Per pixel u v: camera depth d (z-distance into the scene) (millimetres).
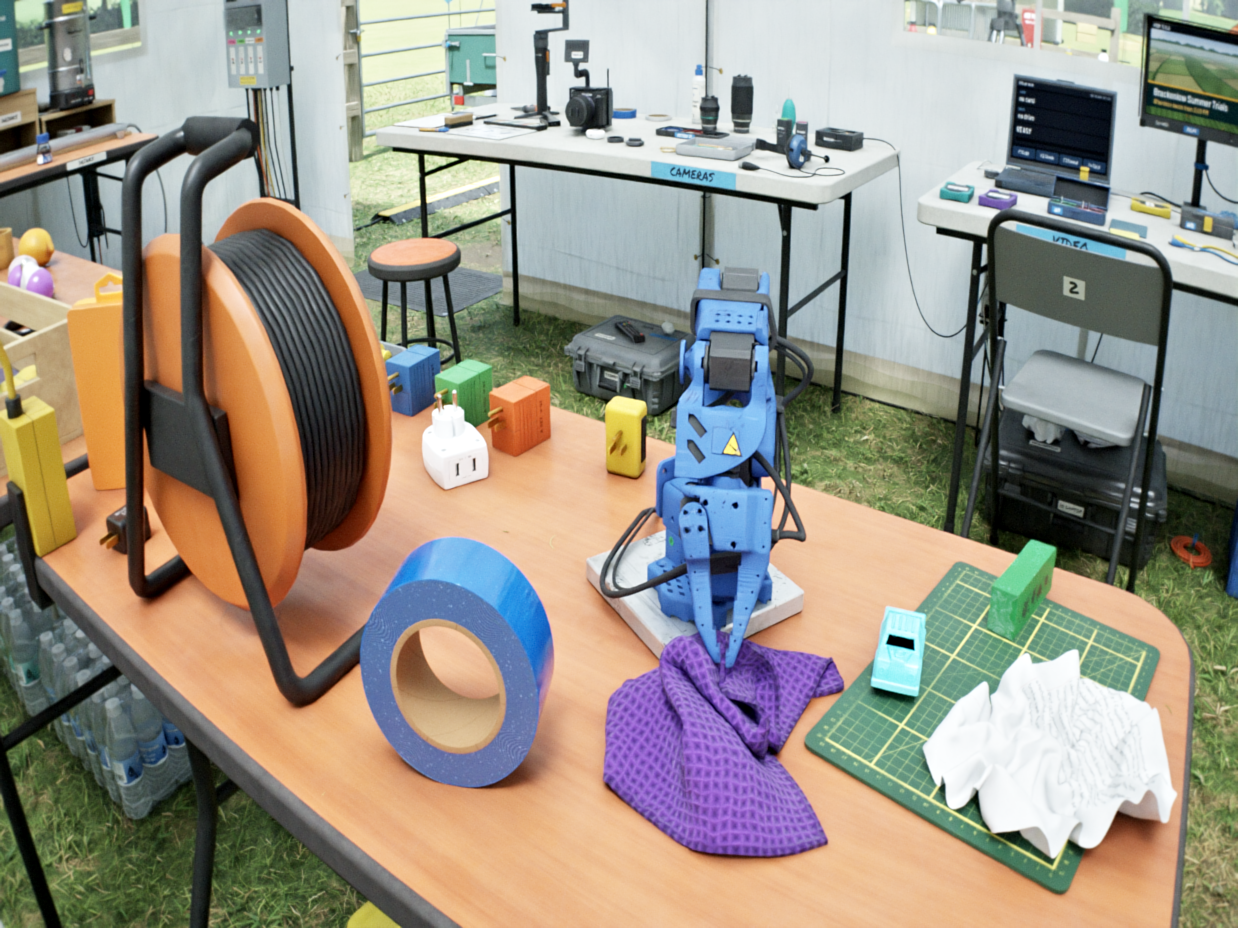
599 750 670
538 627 619
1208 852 1499
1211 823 1555
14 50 3377
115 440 985
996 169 2711
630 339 3305
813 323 3434
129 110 4322
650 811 613
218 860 1574
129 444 719
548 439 1109
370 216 5898
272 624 681
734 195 2622
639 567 839
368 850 585
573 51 3023
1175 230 2152
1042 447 2479
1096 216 2123
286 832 1647
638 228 3785
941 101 2939
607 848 591
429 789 634
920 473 2796
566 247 4026
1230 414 2593
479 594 586
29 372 1197
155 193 4555
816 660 724
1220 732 1770
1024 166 2598
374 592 839
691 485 632
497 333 3952
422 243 3176
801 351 721
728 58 3357
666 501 804
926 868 564
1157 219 2249
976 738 625
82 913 1429
